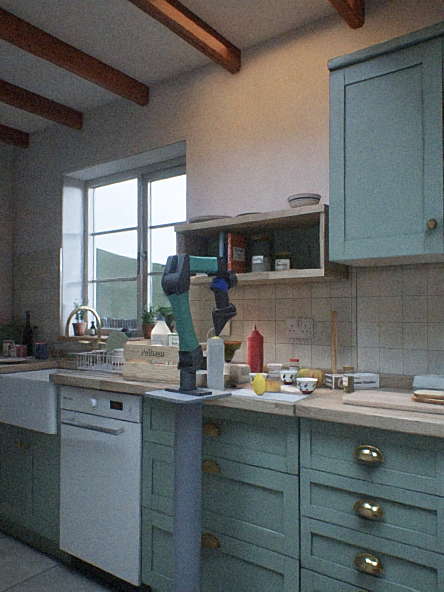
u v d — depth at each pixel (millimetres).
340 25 2289
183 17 2249
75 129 3492
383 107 1843
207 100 2764
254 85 2574
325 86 2330
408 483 1504
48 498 2638
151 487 2164
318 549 1688
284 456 1772
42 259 3690
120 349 2615
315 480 1690
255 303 2527
